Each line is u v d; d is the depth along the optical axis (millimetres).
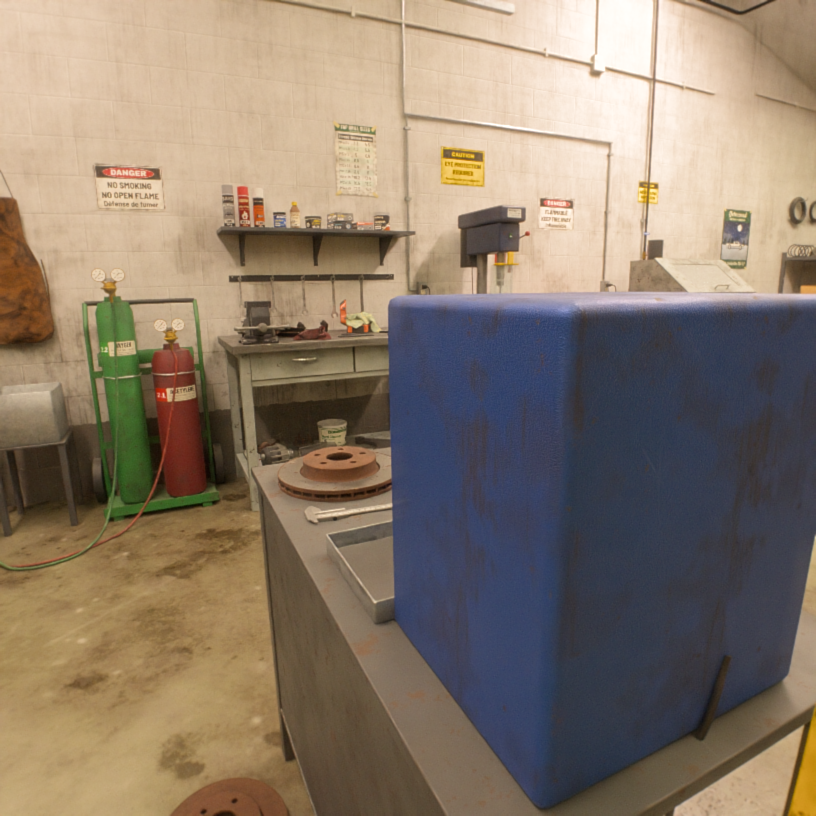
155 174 2952
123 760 1321
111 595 2073
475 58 3618
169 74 2883
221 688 1579
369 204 3507
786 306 392
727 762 429
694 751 439
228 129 3066
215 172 3082
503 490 384
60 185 2773
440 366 451
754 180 5054
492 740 436
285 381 2813
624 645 383
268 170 3203
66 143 2747
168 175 2982
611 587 364
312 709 914
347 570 707
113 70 2769
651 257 4195
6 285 2706
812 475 451
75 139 2760
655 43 4183
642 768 426
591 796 403
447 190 3721
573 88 3994
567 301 316
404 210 3617
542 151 3985
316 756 934
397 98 3447
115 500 2942
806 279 5715
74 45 2673
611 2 3992
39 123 2678
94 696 1540
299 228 3107
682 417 361
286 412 3541
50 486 3027
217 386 3322
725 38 4559
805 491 451
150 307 3076
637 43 4167
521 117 3855
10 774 1268
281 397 3508
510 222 3332
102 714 1472
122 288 2995
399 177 3557
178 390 2834
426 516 509
